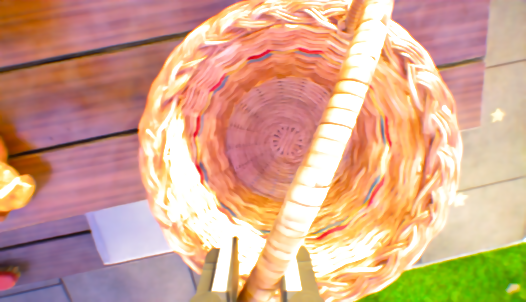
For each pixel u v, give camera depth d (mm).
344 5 230
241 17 241
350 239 273
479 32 514
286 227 111
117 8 445
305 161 111
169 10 453
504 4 1270
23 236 880
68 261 921
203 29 245
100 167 518
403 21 495
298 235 110
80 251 914
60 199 528
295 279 115
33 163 504
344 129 107
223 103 342
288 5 235
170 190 257
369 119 314
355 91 109
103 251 908
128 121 498
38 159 502
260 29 248
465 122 565
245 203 350
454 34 511
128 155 516
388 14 122
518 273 1787
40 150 512
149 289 1532
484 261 1725
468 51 523
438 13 497
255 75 344
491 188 1560
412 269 1677
